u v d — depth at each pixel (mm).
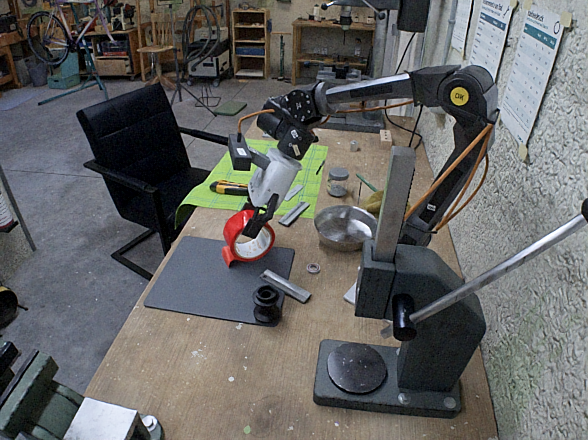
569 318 402
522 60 574
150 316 688
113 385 567
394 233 401
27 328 1693
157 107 1927
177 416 533
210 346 640
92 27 4950
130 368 595
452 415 524
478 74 458
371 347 599
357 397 537
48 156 3241
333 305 724
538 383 443
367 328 679
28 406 396
